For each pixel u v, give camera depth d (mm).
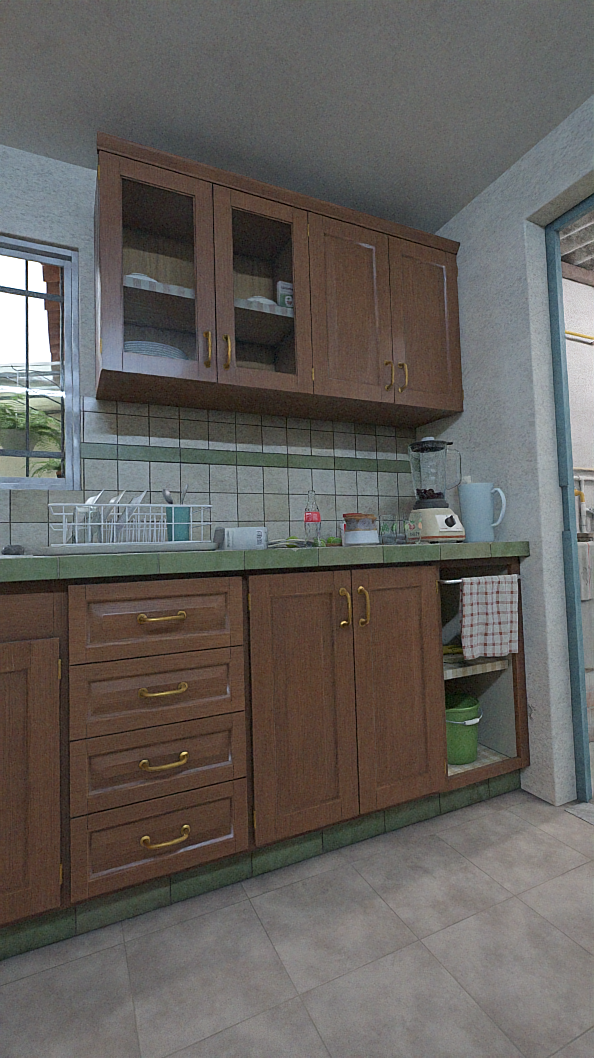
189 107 1519
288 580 1361
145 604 1202
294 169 1782
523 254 1753
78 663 1126
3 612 1088
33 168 1673
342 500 2108
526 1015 928
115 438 1729
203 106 1517
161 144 1654
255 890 1289
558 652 1696
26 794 1074
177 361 1512
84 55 1351
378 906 1219
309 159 1738
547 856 1391
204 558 1240
